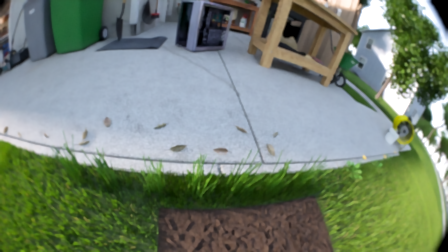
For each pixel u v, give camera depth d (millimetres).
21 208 138
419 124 21426
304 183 440
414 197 452
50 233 162
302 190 448
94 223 257
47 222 175
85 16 896
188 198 381
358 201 416
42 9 471
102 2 1055
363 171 565
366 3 6666
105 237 233
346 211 392
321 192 449
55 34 804
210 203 361
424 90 1723
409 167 792
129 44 1288
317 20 1408
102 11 1262
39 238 134
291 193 440
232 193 395
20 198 160
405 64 1400
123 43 1310
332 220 368
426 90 1591
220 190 409
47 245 140
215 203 379
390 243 242
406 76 1559
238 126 619
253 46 1682
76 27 876
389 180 549
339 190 475
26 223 124
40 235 139
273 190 426
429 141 21776
